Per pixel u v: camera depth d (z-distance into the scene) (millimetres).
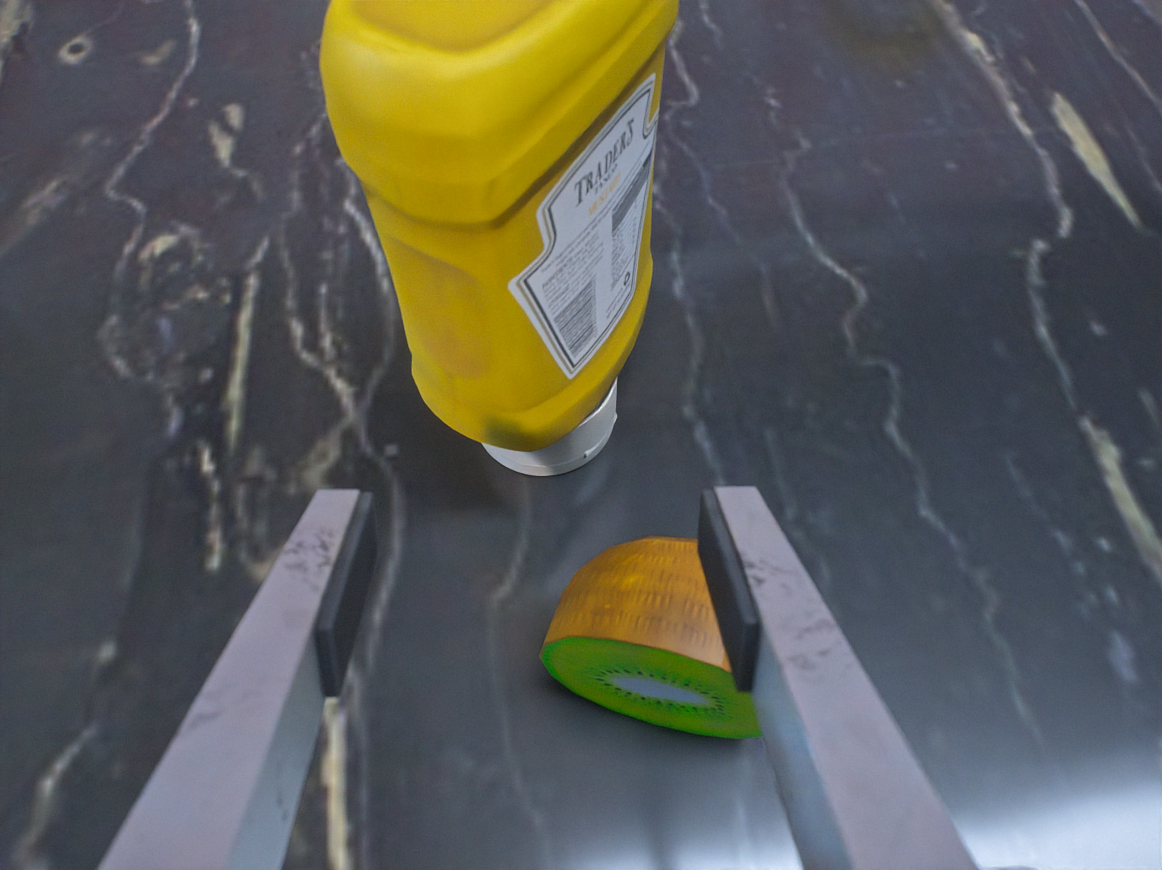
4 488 264
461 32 138
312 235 313
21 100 354
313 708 108
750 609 112
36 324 296
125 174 330
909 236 306
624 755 222
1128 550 246
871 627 237
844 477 260
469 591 245
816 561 247
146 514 259
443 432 271
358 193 322
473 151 141
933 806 84
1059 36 359
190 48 367
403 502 259
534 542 252
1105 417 268
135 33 374
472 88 134
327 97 151
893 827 81
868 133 332
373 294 298
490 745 224
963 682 229
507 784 219
